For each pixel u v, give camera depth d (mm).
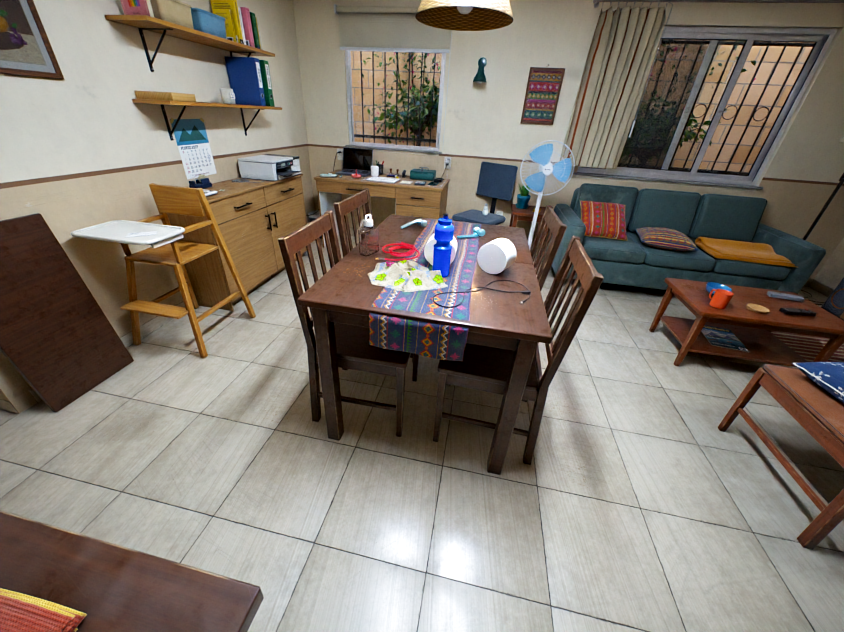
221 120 2489
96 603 354
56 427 1517
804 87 2724
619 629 1004
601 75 2794
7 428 1500
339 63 3266
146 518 1206
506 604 1043
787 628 1026
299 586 1056
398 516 1255
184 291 1836
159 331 2186
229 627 342
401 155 3561
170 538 1155
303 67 3345
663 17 2570
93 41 1650
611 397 1862
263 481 1346
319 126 3585
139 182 1965
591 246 2832
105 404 1645
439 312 1105
